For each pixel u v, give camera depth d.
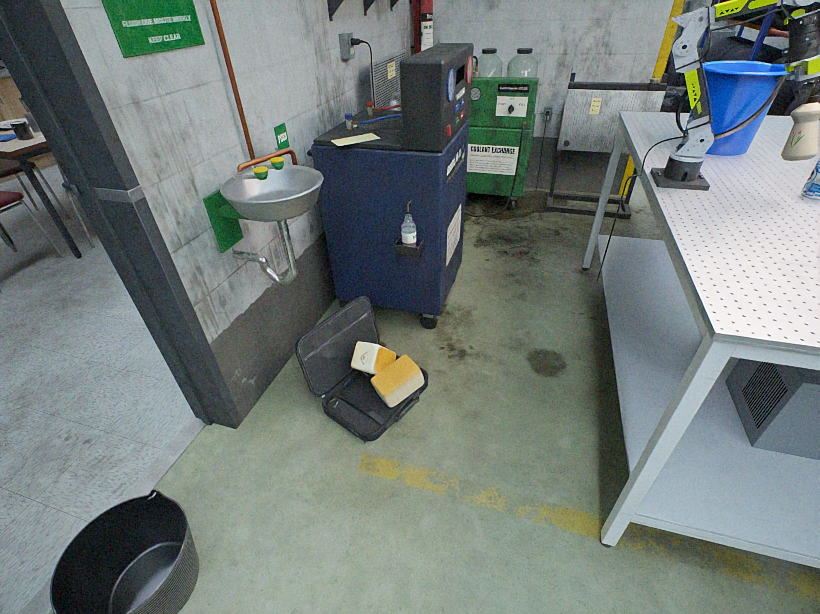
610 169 2.189
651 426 1.390
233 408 1.672
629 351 1.672
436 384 1.874
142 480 1.543
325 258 2.220
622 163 3.302
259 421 1.745
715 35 6.468
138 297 1.344
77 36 0.928
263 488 1.508
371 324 1.907
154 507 1.288
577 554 1.300
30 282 2.674
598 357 1.975
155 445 1.668
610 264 2.187
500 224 3.099
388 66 2.298
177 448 1.648
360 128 1.803
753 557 1.277
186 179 1.273
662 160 1.490
